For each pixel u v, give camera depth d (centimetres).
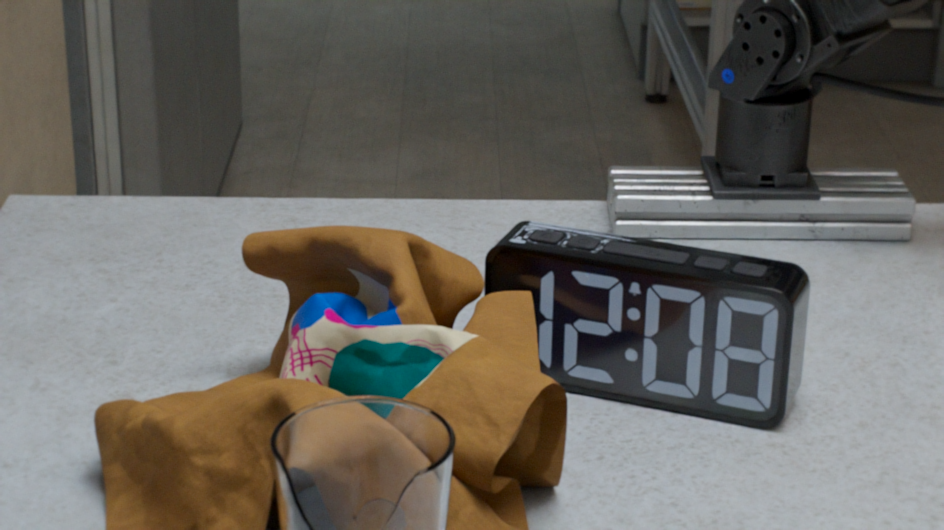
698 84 313.9
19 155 200.8
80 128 233.0
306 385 82.6
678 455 93.9
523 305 97.8
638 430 96.4
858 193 120.7
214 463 83.7
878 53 388.9
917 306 111.5
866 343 106.6
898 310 110.9
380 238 93.0
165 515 85.5
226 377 101.4
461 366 85.3
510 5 444.9
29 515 87.7
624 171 124.1
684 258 96.7
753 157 118.7
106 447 88.3
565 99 377.4
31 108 206.3
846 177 123.5
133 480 87.1
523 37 419.3
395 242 92.8
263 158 342.0
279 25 425.7
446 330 88.1
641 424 97.0
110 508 87.2
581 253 97.4
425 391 85.1
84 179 235.7
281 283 113.4
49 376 101.3
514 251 98.2
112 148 234.7
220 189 297.1
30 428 95.7
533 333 97.1
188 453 83.9
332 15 434.4
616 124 363.0
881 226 120.6
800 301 94.7
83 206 124.9
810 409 98.8
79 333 106.4
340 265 96.0
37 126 209.4
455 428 83.4
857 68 390.2
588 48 411.8
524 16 435.9
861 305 111.5
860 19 110.4
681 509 89.0
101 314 108.8
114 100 232.2
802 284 95.4
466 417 83.5
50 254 117.2
